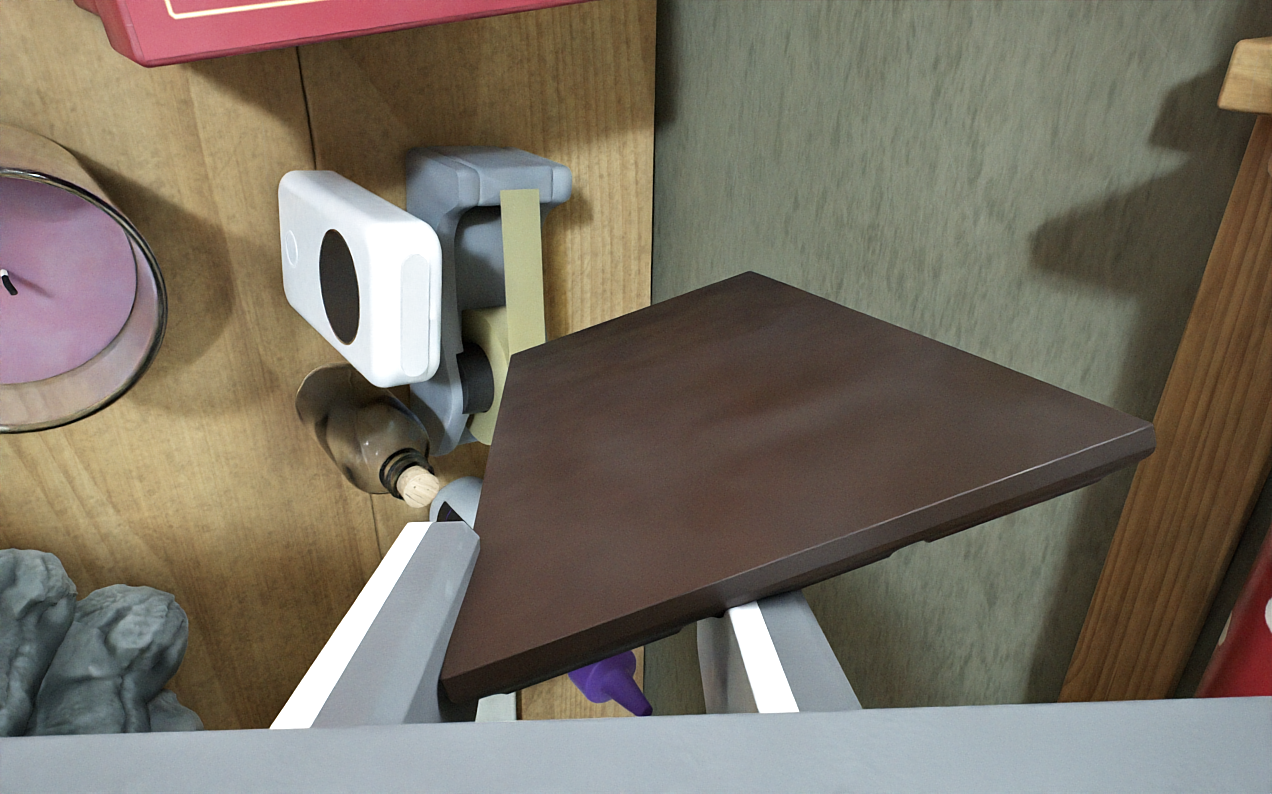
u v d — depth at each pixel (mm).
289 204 349
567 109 434
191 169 343
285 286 373
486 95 406
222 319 373
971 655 410
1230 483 282
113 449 367
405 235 292
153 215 341
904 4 342
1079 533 346
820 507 90
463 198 359
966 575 398
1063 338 328
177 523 397
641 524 101
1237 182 257
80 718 343
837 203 398
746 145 434
